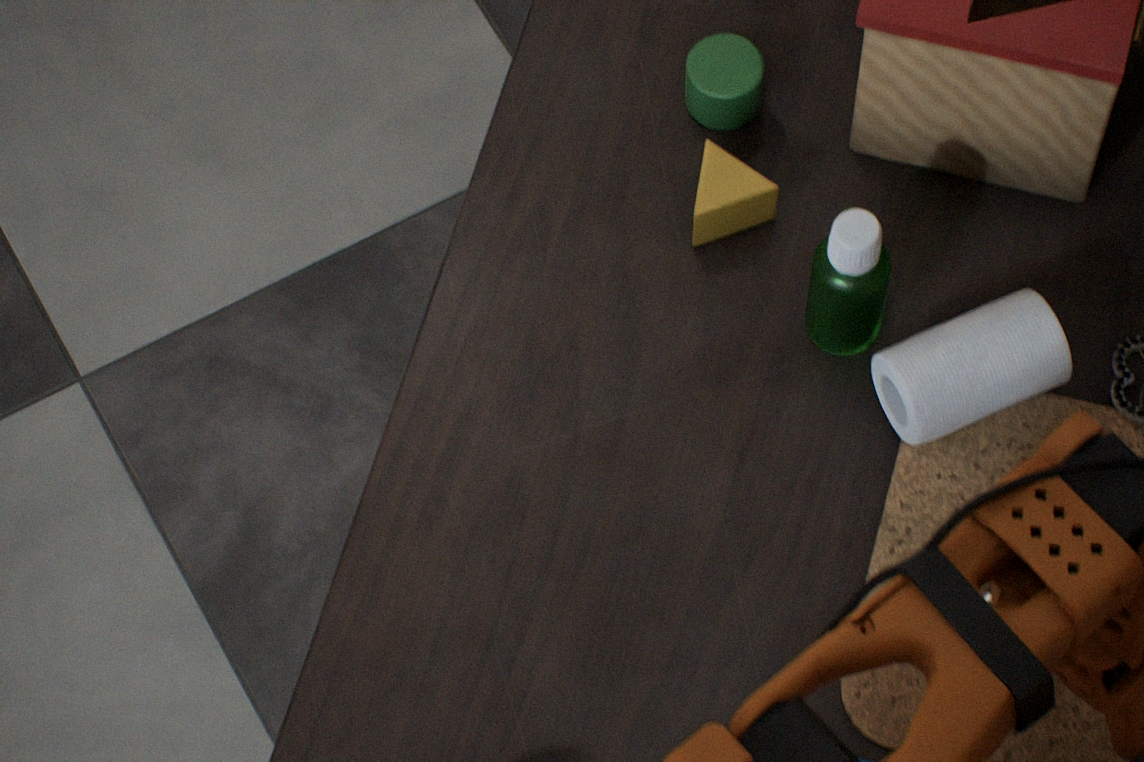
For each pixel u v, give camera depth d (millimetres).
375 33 2236
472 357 1204
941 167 1238
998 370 1149
